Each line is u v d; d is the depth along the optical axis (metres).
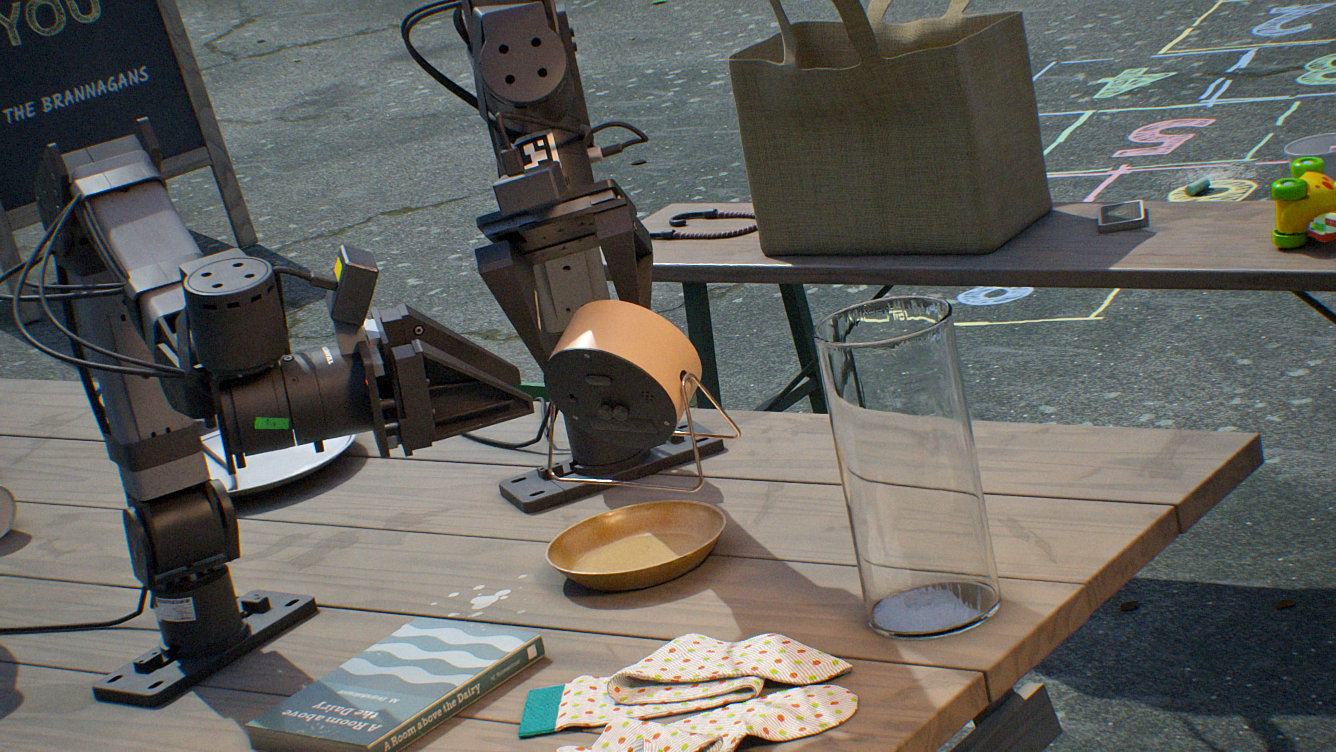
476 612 2.516
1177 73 6.729
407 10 9.158
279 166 7.561
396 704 2.321
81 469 3.078
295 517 2.820
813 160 4.216
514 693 2.348
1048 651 2.290
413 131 7.638
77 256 2.391
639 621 2.432
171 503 2.471
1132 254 3.987
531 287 2.240
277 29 9.273
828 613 2.374
